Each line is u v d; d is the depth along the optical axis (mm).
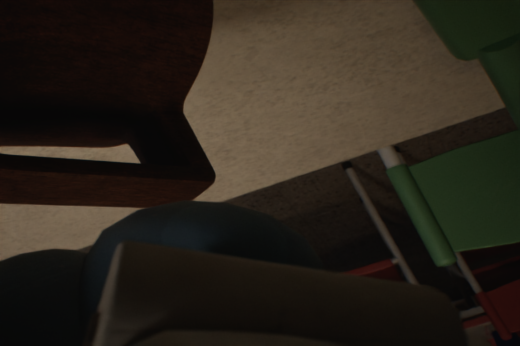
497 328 2244
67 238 762
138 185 312
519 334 2613
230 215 95
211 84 566
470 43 466
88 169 297
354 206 2870
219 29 506
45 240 753
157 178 313
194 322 55
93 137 348
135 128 344
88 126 337
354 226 3090
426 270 4090
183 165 330
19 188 289
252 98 600
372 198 2840
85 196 308
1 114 308
